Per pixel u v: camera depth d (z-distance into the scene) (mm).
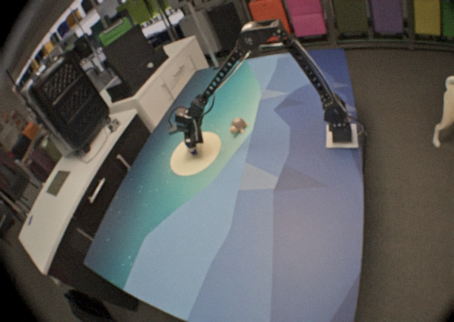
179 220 924
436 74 1993
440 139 1493
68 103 1179
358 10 2453
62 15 3251
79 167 1310
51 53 4396
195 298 676
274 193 865
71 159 1458
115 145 1382
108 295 1174
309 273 625
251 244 758
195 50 2094
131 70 1489
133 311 1418
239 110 1293
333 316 507
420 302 857
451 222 1061
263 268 686
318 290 579
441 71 1993
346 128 838
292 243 712
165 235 893
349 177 795
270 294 619
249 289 651
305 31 2975
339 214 718
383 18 2380
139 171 1240
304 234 718
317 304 550
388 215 1332
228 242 790
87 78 1302
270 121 1144
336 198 761
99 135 1501
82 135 1297
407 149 1586
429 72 2056
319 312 531
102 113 1450
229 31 3291
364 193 1514
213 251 783
